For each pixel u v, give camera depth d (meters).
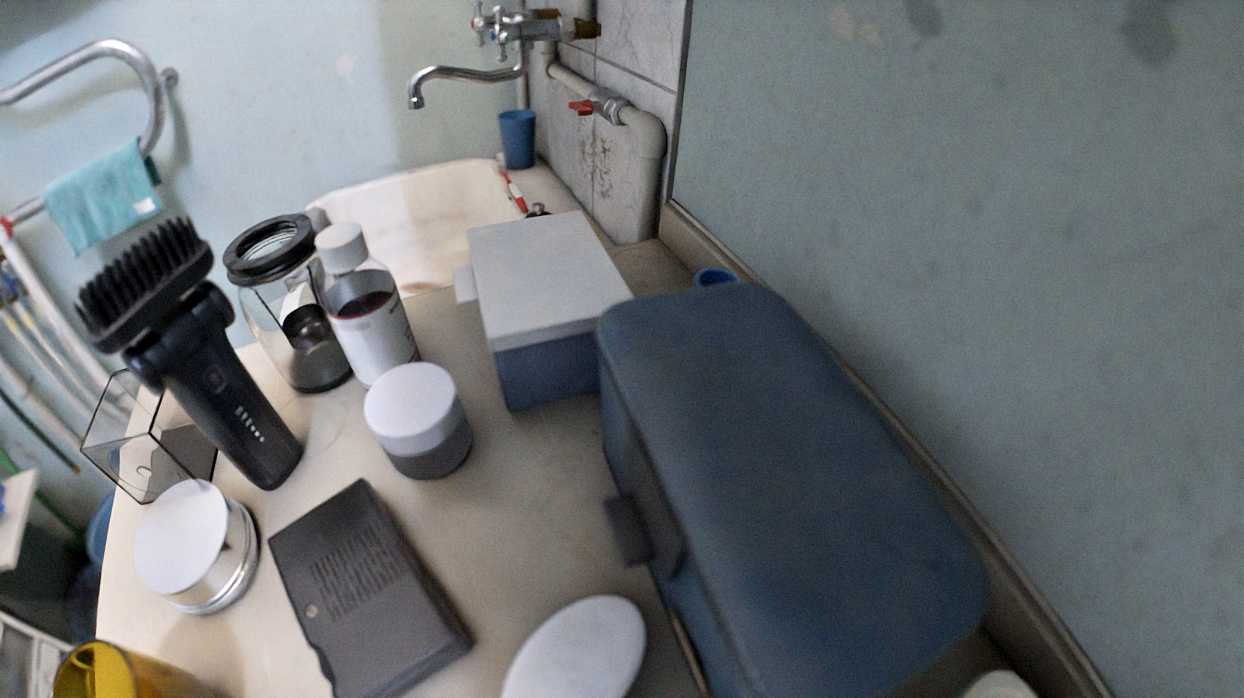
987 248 0.203
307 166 0.745
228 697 0.177
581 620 0.215
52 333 0.598
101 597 0.191
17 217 0.392
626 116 0.465
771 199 0.354
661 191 0.494
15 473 0.598
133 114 0.496
